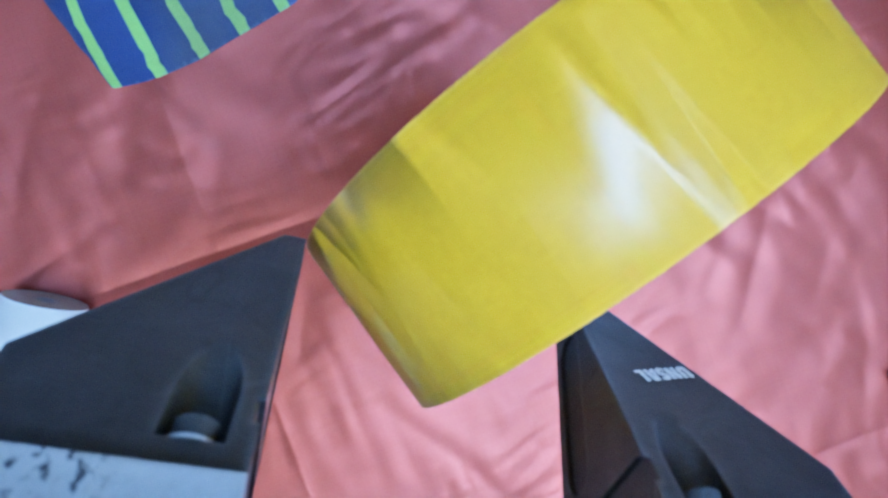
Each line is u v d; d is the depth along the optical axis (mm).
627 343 131
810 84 107
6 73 384
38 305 357
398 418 411
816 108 106
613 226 102
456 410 413
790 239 425
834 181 426
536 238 105
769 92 104
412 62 402
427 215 111
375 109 401
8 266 389
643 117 101
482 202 106
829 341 430
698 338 423
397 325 126
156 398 86
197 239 397
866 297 431
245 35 394
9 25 383
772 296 426
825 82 108
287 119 398
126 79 385
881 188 428
